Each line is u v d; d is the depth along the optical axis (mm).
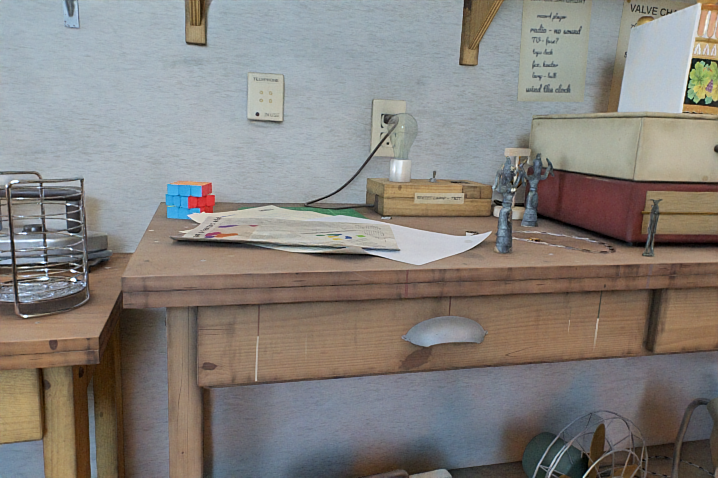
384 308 689
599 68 1311
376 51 1171
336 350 684
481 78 1241
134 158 1091
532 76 1270
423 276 669
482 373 1390
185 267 624
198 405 670
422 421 1372
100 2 1026
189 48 1078
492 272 692
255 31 1103
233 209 1053
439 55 1207
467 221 1033
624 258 772
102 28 1035
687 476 1428
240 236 793
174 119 1095
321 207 1097
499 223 770
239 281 613
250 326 650
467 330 701
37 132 1040
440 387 1367
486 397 1407
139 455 1207
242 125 1130
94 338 683
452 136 1250
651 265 752
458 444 1412
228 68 1103
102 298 825
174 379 657
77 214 976
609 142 882
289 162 1168
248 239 778
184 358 655
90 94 1050
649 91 975
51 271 955
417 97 1212
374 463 1360
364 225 914
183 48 1075
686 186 842
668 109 910
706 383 1585
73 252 967
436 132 1239
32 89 1025
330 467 1331
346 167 1202
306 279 633
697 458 1511
